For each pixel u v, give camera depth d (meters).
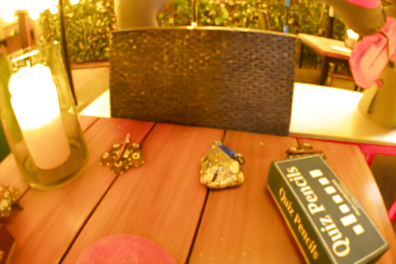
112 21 3.367
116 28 3.382
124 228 0.269
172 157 0.391
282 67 0.411
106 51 3.700
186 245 0.252
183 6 3.204
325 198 0.244
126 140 0.397
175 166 0.372
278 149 0.407
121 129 0.467
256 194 0.318
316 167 0.291
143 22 0.672
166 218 0.285
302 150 0.370
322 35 3.114
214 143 0.406
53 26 3.465
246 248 0.246
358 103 0.809
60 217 0.271
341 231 0.201
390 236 0.224
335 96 0.885
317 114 0.739
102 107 0.789
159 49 0.450
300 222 0.235
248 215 0.287
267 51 0.408
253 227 0.271
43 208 0.281
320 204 0.237
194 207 0.301
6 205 0.256
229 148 0.390
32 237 0.235
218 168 0.347
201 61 0.441
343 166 0.359
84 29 3.557
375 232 0.190
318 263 0.195
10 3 2.020
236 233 0.265
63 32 1.919
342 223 0.210
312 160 0.304
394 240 0.216
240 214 0.289
